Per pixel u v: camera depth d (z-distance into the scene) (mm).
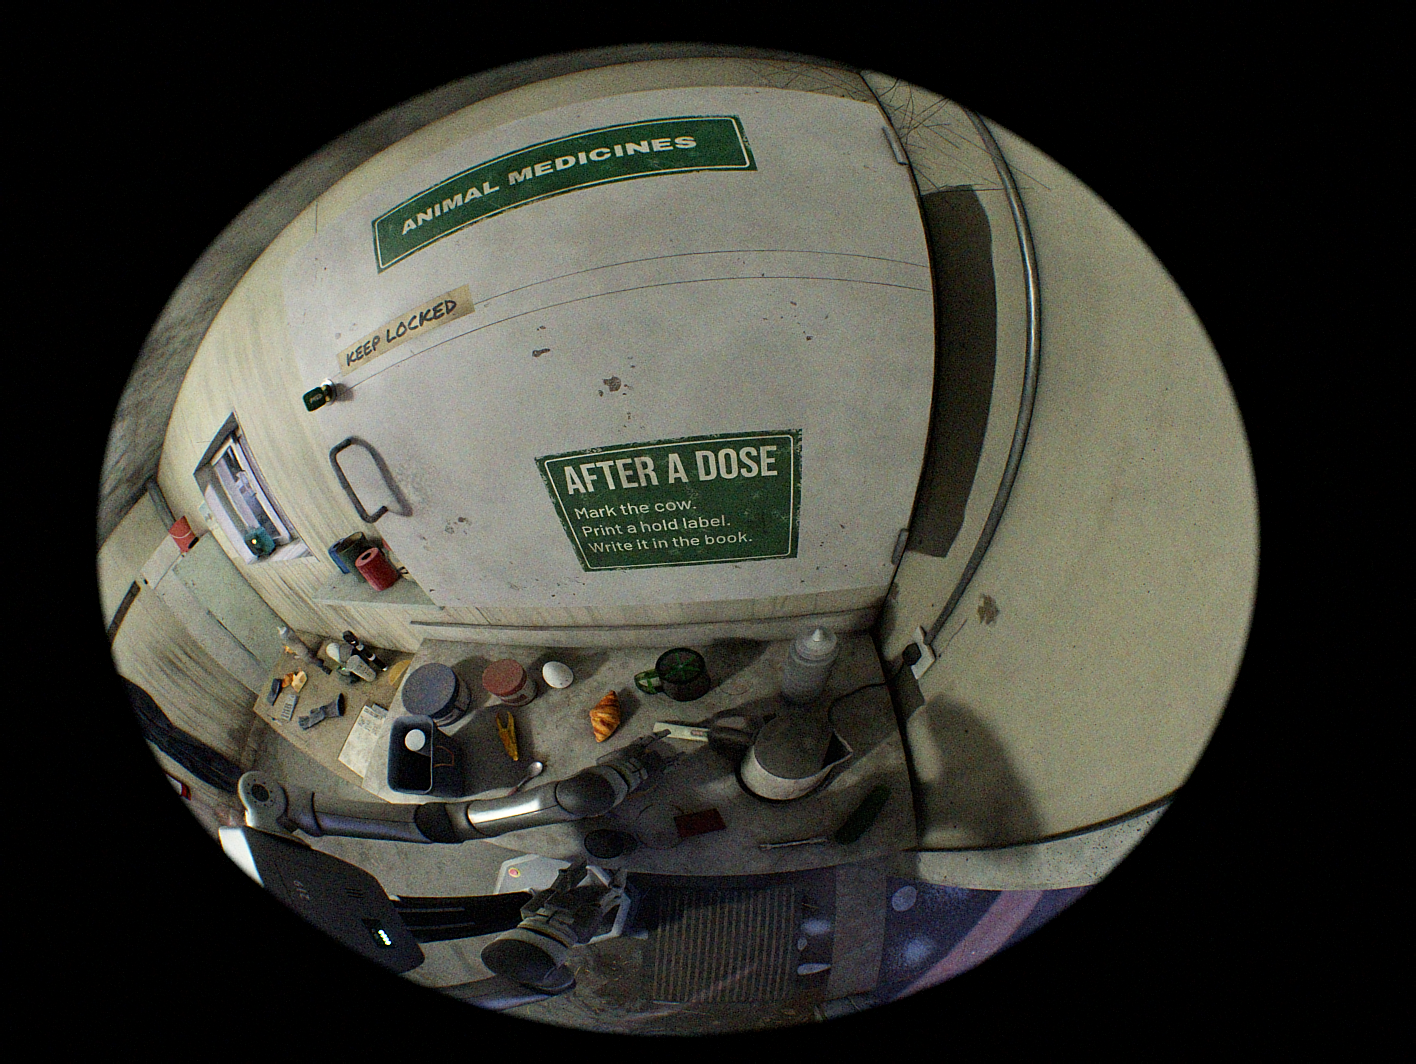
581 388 248
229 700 945
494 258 168
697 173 123
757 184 127
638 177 126
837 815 443
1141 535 118
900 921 393
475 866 807
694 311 206
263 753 982
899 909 458
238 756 729
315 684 920
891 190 108
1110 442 140
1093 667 161
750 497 310
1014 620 308
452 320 200
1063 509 223
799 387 241
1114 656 136
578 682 792
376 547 571
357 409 246
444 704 666
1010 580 321
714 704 707
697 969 361
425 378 234
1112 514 153
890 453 271
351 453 280
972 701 370
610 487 309
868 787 477
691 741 638
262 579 918
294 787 196
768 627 788
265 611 1067
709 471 295
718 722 668
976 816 249
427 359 222
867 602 752
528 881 659
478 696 766
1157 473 91
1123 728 90
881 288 176
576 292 195
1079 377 152
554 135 84
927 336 196
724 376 239
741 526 332
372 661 959
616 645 862
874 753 536
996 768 262
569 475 301
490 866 824
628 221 155
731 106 63
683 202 143
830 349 217
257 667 1152
